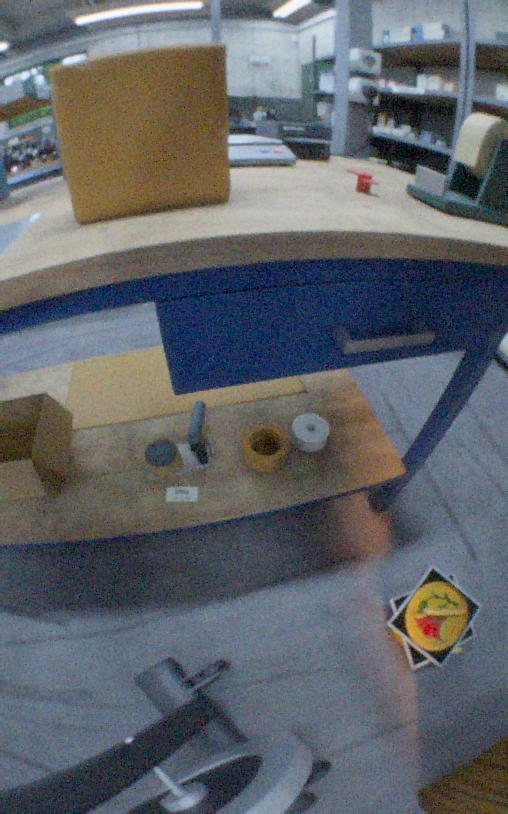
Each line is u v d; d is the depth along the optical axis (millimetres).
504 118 988
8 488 623
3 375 1399
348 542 872
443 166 1743
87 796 140
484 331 416
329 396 924
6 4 992
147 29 2229
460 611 575
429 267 314
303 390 936
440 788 259
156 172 257
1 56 1842
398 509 930
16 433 817
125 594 777
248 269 285
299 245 244
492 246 267
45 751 405
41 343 1557
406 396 1252
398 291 334
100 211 270
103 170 242
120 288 271
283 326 342
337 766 419
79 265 217
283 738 333
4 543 629
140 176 256
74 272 220
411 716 490
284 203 292
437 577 666
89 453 805
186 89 201
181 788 242
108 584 794
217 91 206
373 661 627
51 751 410
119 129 216
